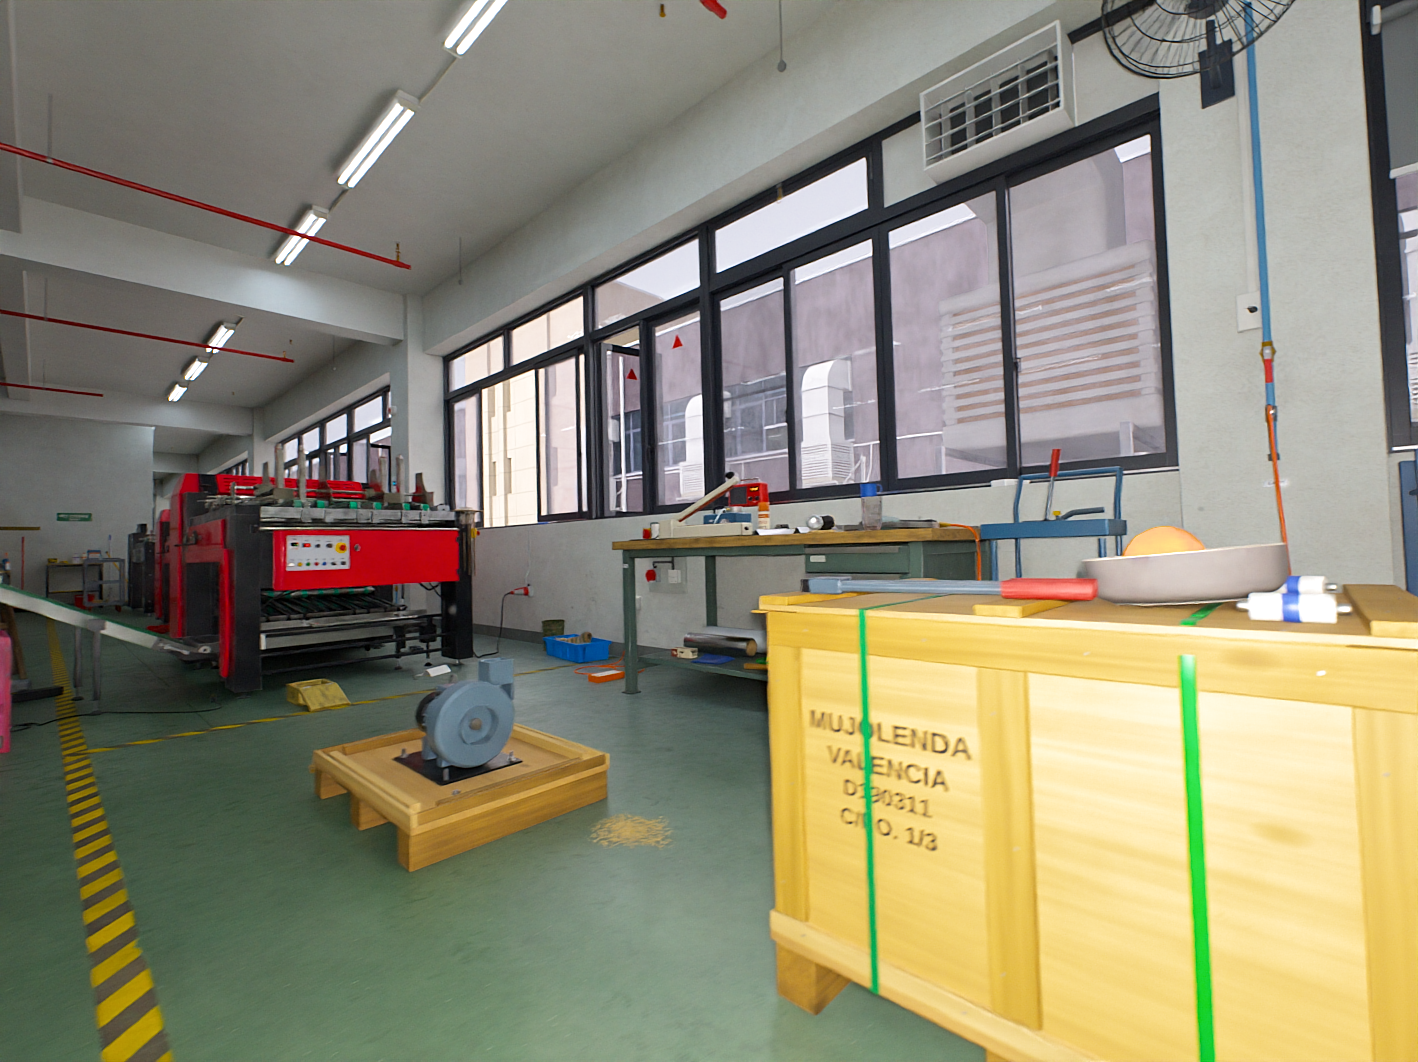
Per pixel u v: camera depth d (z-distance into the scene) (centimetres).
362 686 376.8
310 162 462.3
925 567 228.7
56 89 385.0
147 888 149.2
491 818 169.0
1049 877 80.5
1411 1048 58.2
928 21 303.7
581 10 338.7
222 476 479.7
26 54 358.1
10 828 185.4
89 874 156.3
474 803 164.7
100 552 1133.5
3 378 969.6
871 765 96.0
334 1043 100.0
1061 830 79.6
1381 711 59.7
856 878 99.4
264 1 328.2
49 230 503.4
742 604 381.4
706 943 122.8
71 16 334.1
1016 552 247.6
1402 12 207.8
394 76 381.7
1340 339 194.9
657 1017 103.7
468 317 629.0
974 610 85.7
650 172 442.0
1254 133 204.6
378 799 168.1
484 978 114.4
